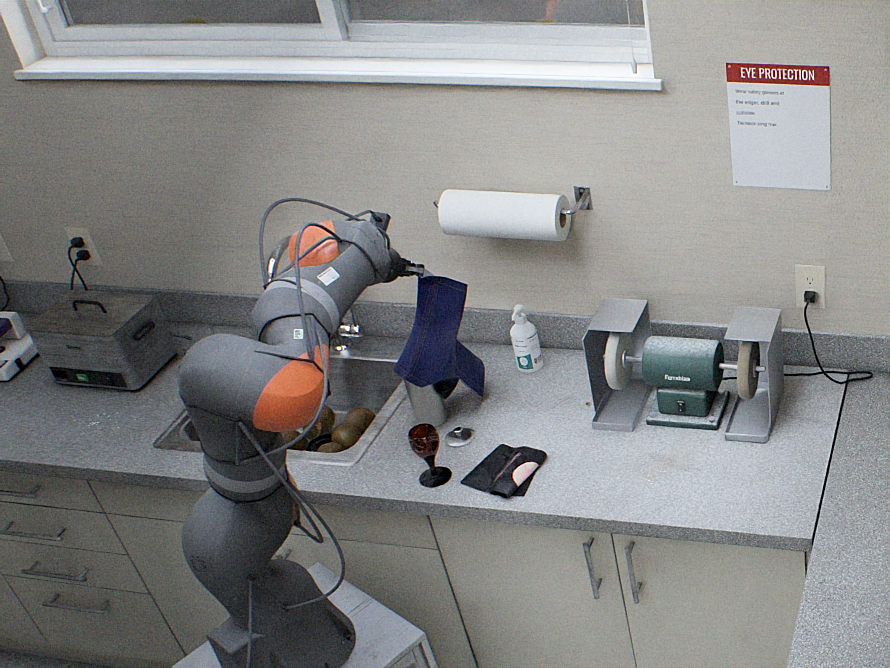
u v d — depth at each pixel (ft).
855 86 7.480
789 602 8.015
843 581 7.083
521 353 8.801
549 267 8.764
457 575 8.368
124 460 8.109
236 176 8.625
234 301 9.367
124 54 8.370
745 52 7.436
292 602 6.956
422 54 8.055
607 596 8.264
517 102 7.899
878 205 8.020
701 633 8.377
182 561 8.788
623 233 8.471
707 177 8.071
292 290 6.100
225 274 9.269
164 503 8.360
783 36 7.330
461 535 8.073
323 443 9.122
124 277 9.449
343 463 8.036
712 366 8.024
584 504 7.682
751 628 8.257
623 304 8.328
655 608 8.271
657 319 8.936
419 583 8.497
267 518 6.607
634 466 7.997
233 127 8.344
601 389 8.490
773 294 8.630
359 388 9.308
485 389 8.759
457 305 7.946
